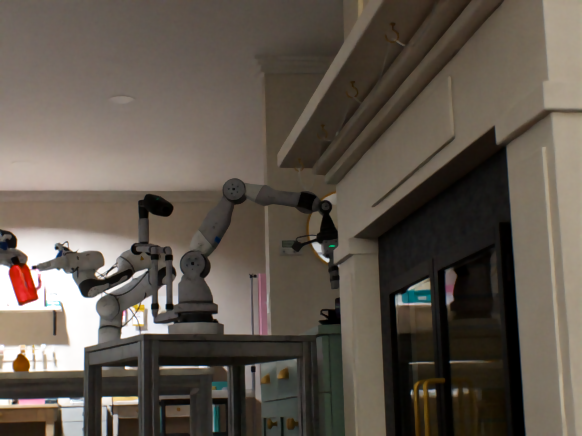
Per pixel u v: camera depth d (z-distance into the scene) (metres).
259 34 5.957
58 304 9.449
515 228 1.553
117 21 5.708
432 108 1.957
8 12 5.544
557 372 1.405
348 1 4.789
